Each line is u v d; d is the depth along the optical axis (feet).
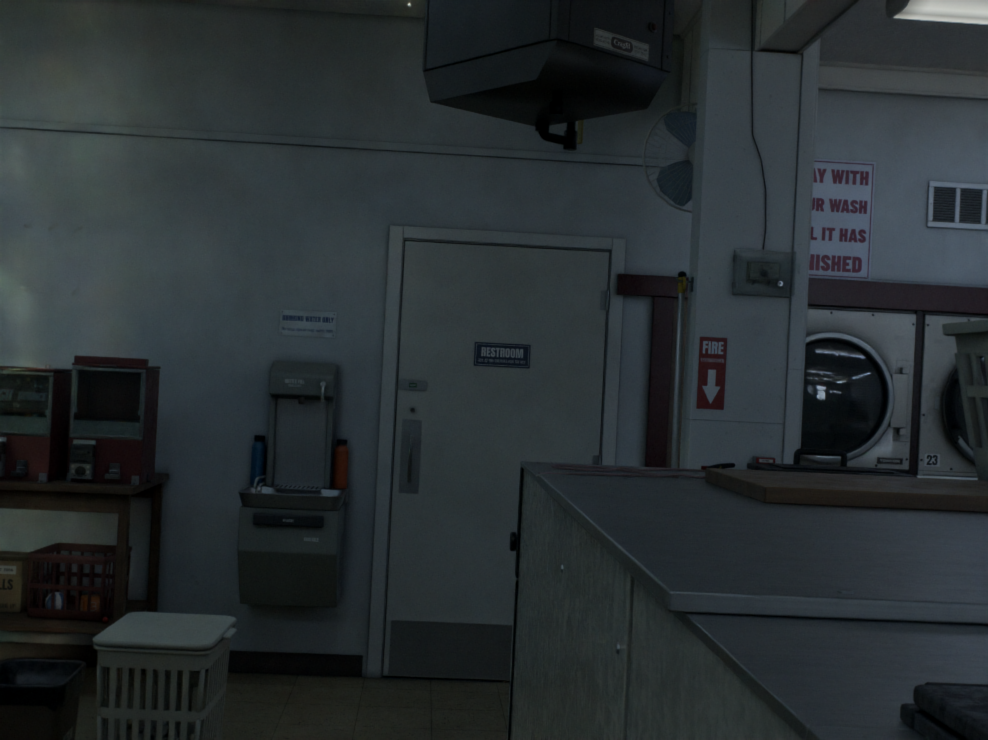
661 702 2.838
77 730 15.602
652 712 2.937
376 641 19.017
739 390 14.898
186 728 11.988
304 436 18.918
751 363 14.906
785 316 14.931
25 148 18.798
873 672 2.112
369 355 19.070
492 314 19.142
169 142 18.915
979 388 6.730
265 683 18.370
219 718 12.987
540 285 19.184
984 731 1.549
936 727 1.684
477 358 19.116
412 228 19.066
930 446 19.477
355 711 17.108
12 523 18.770
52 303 18.812
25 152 18.798
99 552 18.164
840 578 2.857
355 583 19.048
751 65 14.902
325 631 19.021
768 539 3.536
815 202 19.443
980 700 1.691
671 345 19.227
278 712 16.867
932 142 19.561
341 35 19.062
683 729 2.598
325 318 19.026
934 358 19.485
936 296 19.416
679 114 16.222
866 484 5.038
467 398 19.117
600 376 19.230
